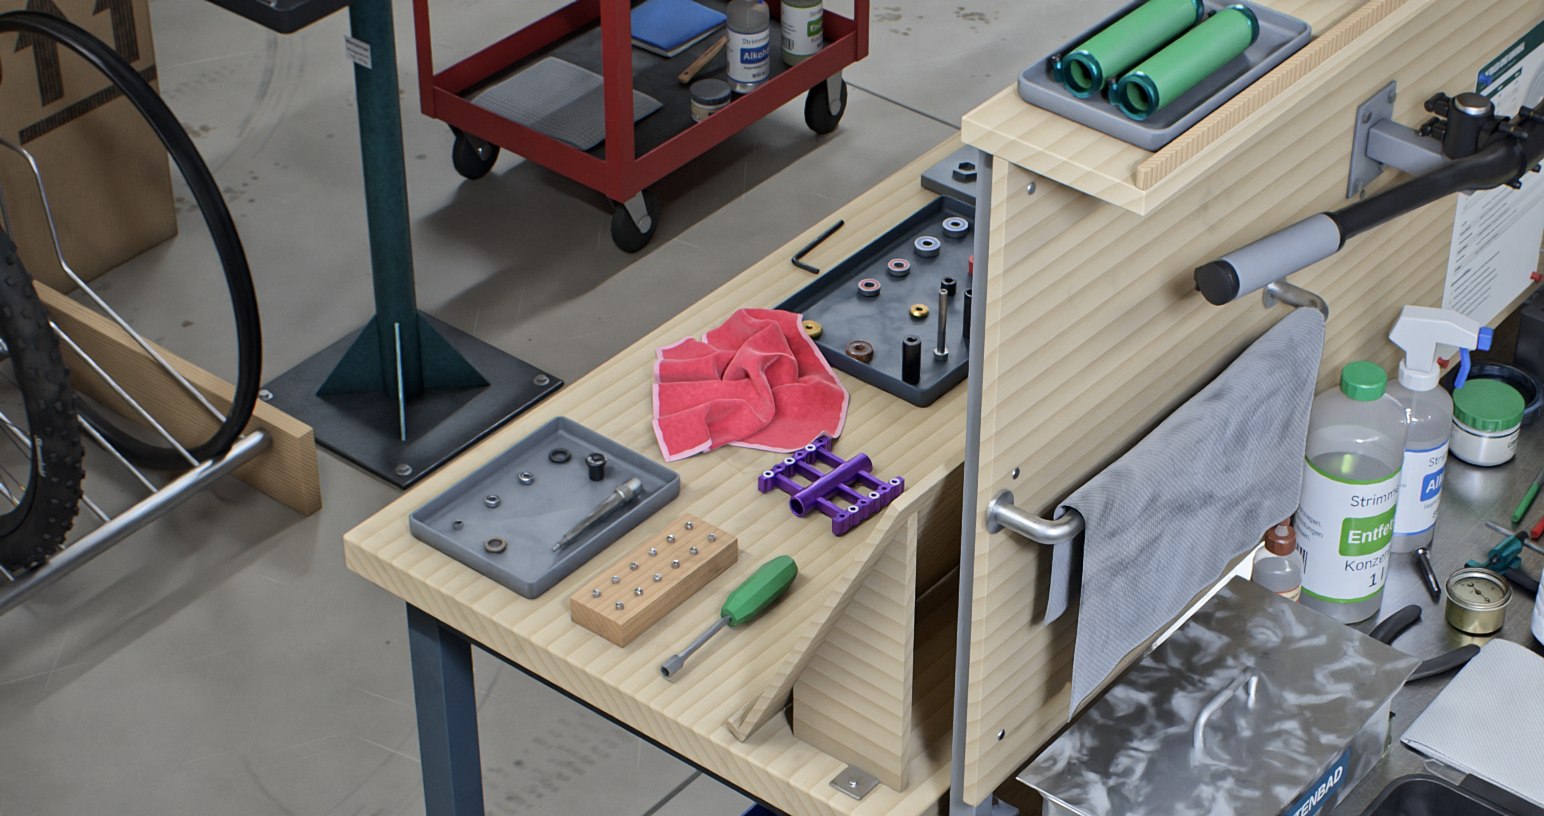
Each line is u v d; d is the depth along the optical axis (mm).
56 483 3582
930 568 2435
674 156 4595
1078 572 2153
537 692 3813
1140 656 2466
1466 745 2387
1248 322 2317
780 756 2344
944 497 2217
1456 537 2621
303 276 4561
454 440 4222
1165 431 2144
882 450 2679
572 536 2537
